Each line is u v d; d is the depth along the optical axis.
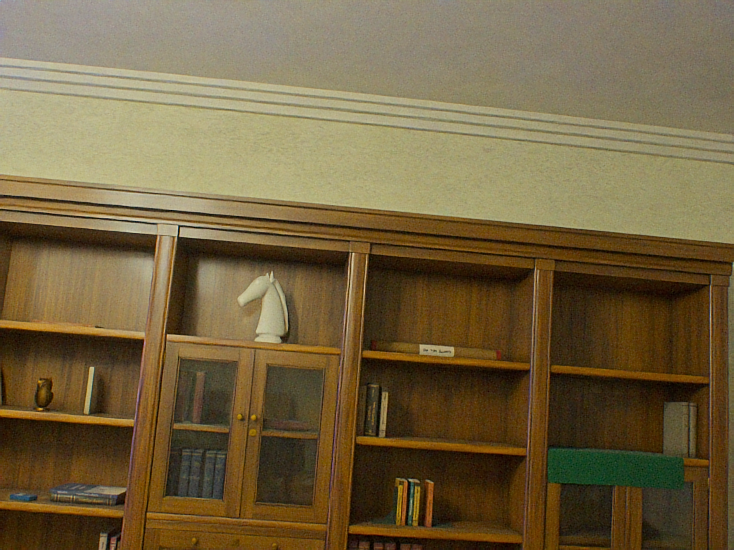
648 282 3.288
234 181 3.470
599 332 3.490
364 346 3.383
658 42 2.792
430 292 3.450
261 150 3.506
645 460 3.070
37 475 3.169
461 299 3.458
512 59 3.031
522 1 2.588
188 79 3.427
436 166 3.569
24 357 3.244
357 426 3.077
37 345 3.257
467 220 3.085
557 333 3.472
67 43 3.180
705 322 3.231
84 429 3.218
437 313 3.437
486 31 2.819
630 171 3.653
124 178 3.427
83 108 3.464
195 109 3.510
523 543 2.972
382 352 3.053
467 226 3.092
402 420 3.344
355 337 3.041
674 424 3.276
